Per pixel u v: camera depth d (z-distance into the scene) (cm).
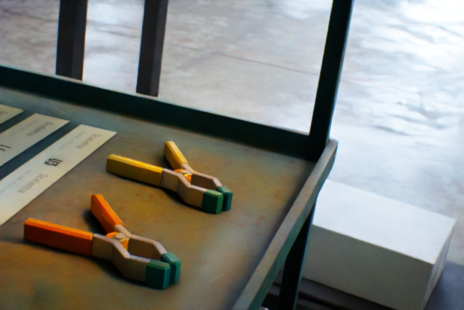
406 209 130.8
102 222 78.6
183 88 281.8
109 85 274.0
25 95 113.2
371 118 278.7
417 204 212.5
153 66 151.4
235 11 423.9
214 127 106.8
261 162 101.1
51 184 86.3
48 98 112.9
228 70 311.7
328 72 99.0
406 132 269.4
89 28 347.3
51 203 82.4
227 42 355.2
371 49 382.9
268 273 68.8
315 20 430.9
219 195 84.8
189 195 86.3
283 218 86.7
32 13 361.7
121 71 291.5
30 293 66.1
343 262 120.7
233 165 99.0
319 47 370.8
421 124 280.4
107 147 98.9
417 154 250.1
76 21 123.9
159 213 83.8
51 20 353.0
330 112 98.1
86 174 90.5
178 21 382.6
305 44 372.6
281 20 417.9
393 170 234.0
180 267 70.9
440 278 130.2
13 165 90.0
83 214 81.1
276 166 100.5
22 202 81.2
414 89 324.2
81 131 102.3
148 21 148.6
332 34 97.2
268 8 444.8
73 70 127.2
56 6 381.5
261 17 418.1
